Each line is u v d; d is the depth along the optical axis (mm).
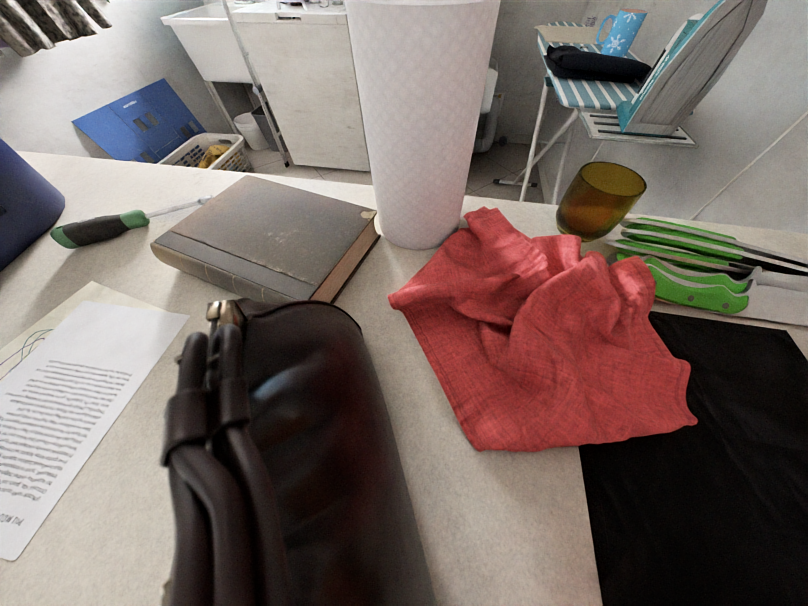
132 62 1582
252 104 2351
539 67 1910
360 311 295
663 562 176
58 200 398
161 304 301
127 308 297
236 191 353
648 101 573
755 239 361
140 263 339
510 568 176
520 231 371
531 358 227
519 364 230
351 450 126
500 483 203
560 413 203
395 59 184
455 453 215
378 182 290
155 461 212
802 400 236
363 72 207
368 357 217
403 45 176
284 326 144
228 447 64
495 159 2199
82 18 1158
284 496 92
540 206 404
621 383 243
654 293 278
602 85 800
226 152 1761
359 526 107
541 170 2025
